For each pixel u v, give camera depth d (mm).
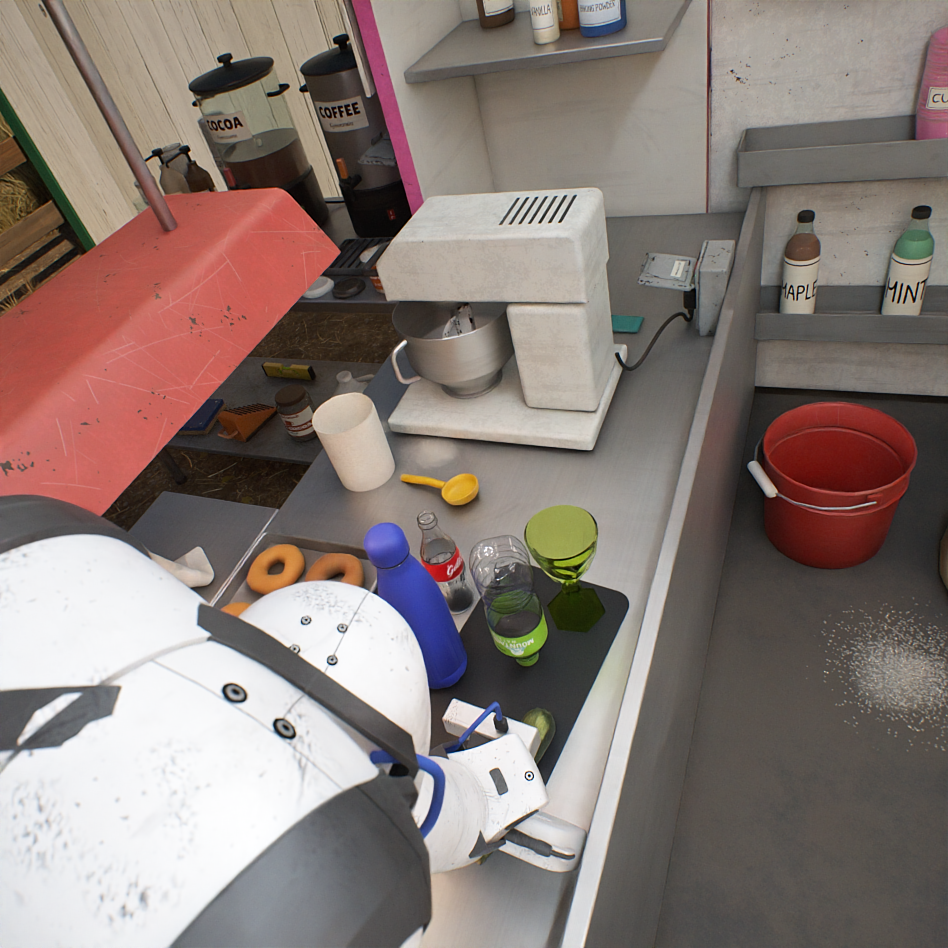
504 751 623
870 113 1373
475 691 882
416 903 199
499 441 1189
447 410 1238
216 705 208
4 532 233
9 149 4183
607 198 1660
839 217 1523
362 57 1301
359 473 1162
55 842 179
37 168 4128
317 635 296
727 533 1549
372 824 202
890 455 1435
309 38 3034
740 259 1256
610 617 915
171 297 591
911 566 1432
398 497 1163
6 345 579
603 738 808
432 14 1391
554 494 1092
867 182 1457
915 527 1493
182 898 174
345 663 291
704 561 1153
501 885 724
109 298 601
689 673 1126
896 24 1267
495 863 739
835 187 1485
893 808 1138
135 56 3399
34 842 180
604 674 863
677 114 1482
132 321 566
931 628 1333
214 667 220
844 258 1578
